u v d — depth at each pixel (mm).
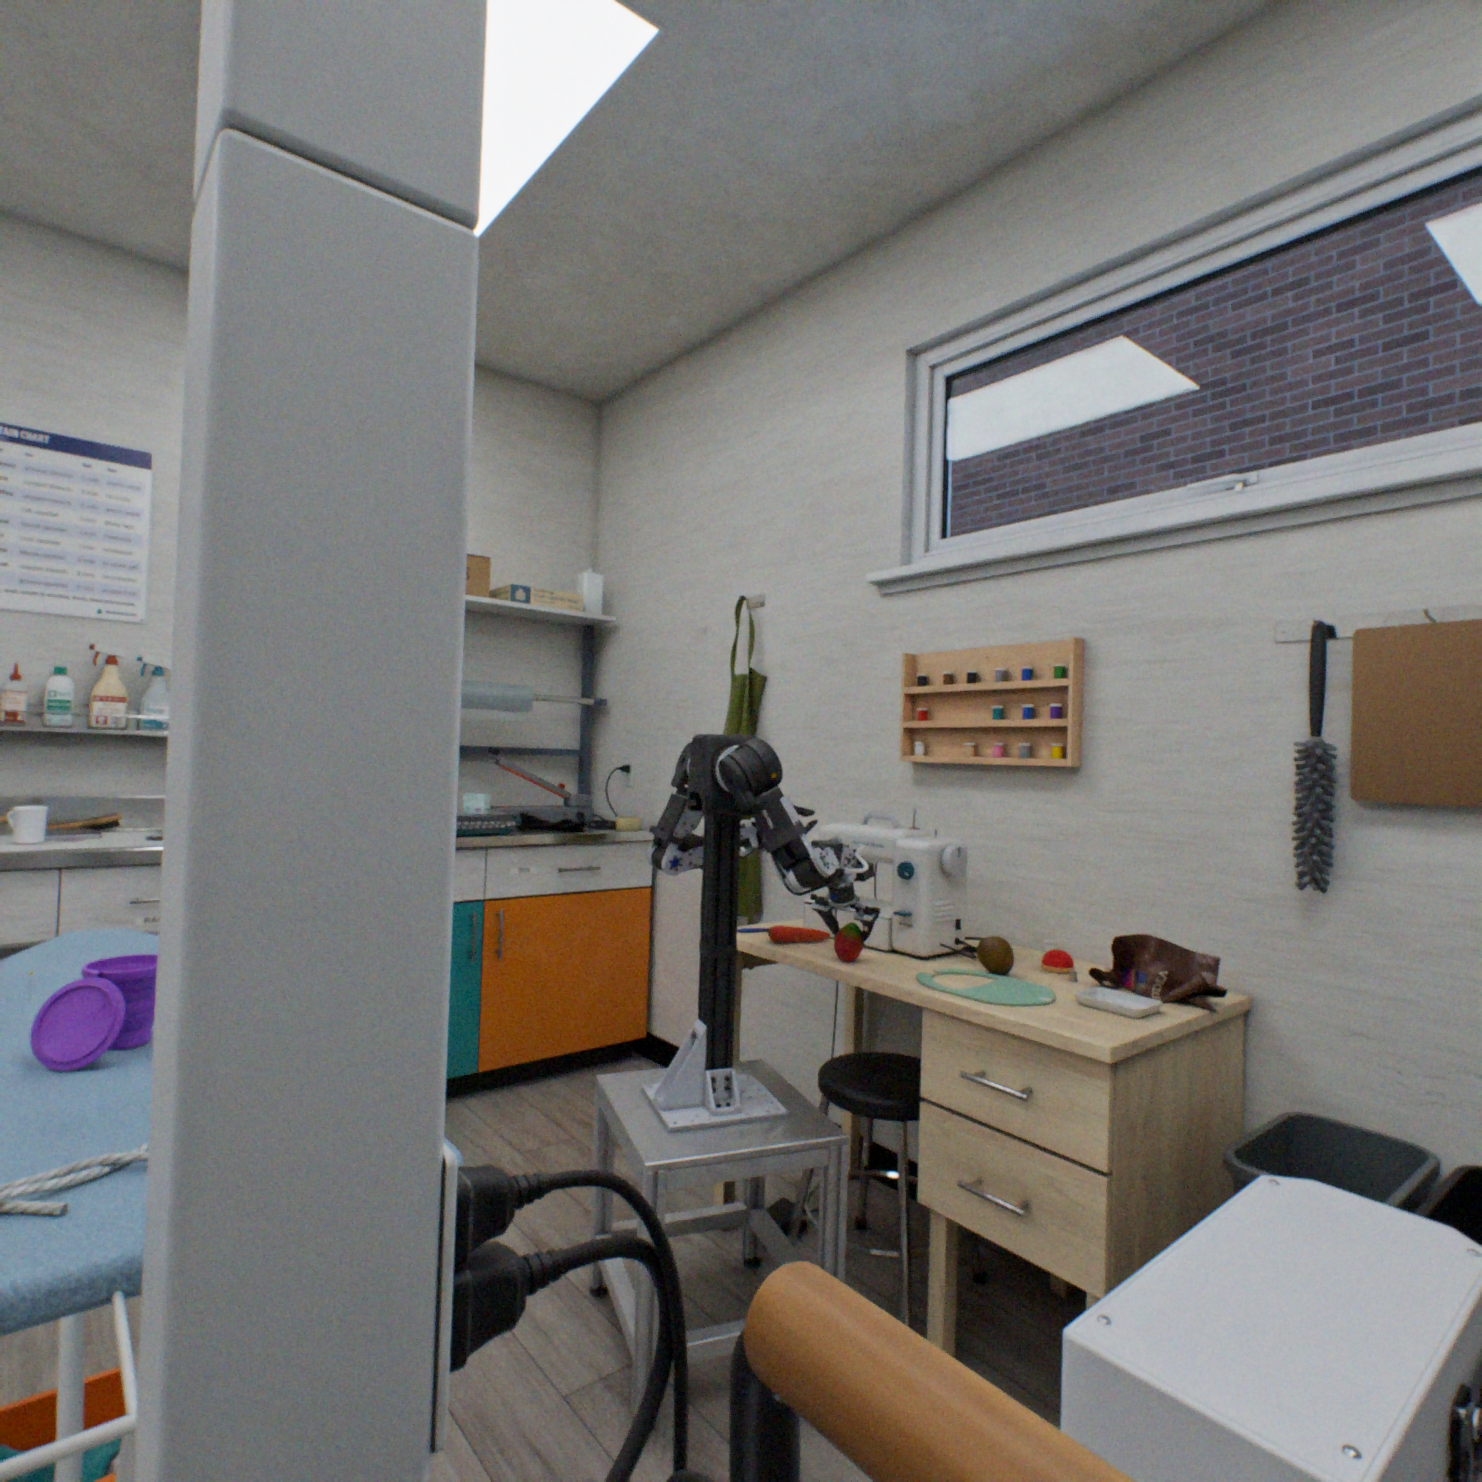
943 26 1862
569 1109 2904
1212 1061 1651
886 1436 205
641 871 3367
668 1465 1460
